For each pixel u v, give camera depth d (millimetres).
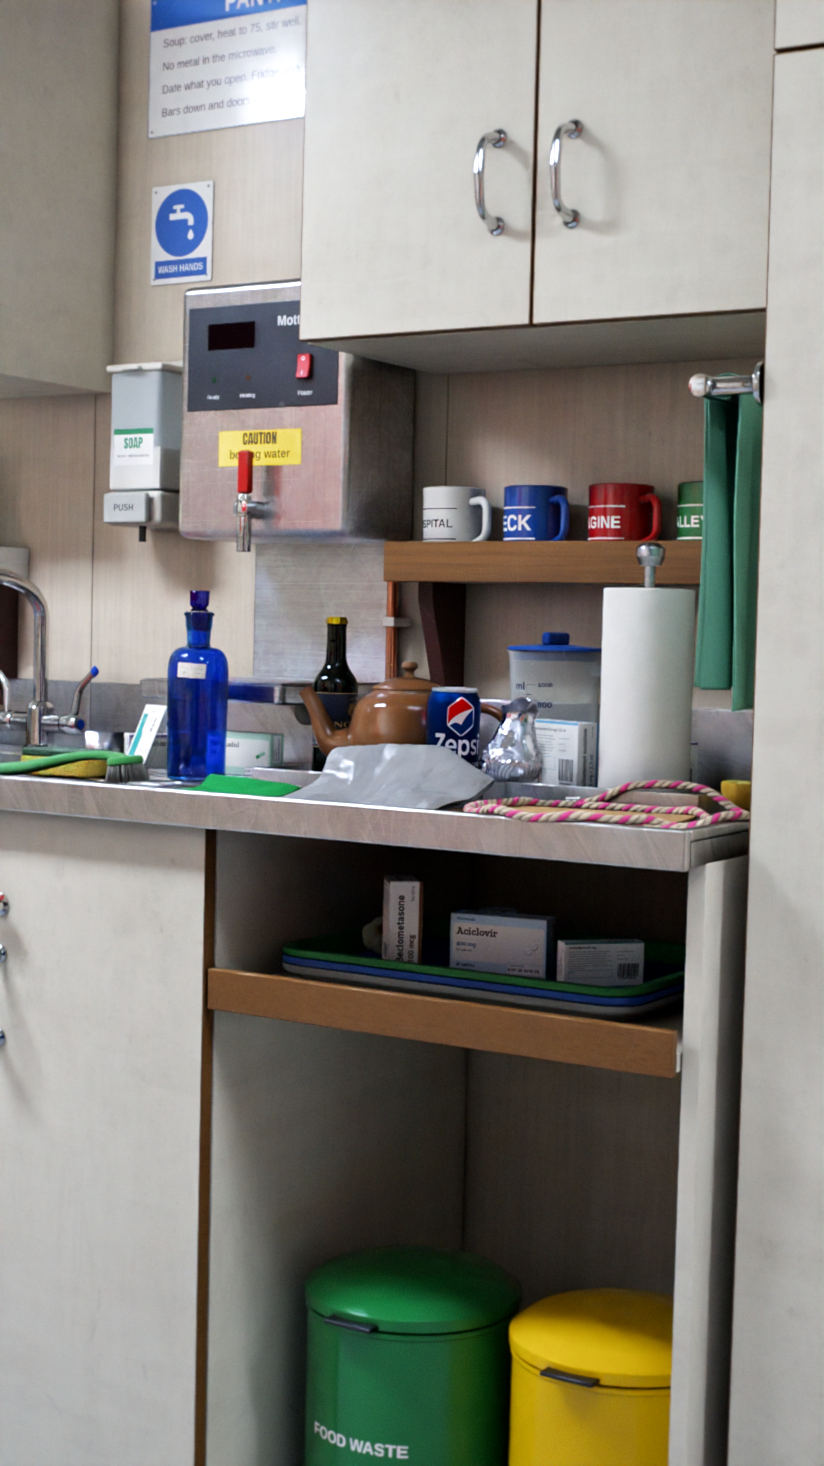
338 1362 2151
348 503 2503
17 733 2989
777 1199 1843
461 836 1916
